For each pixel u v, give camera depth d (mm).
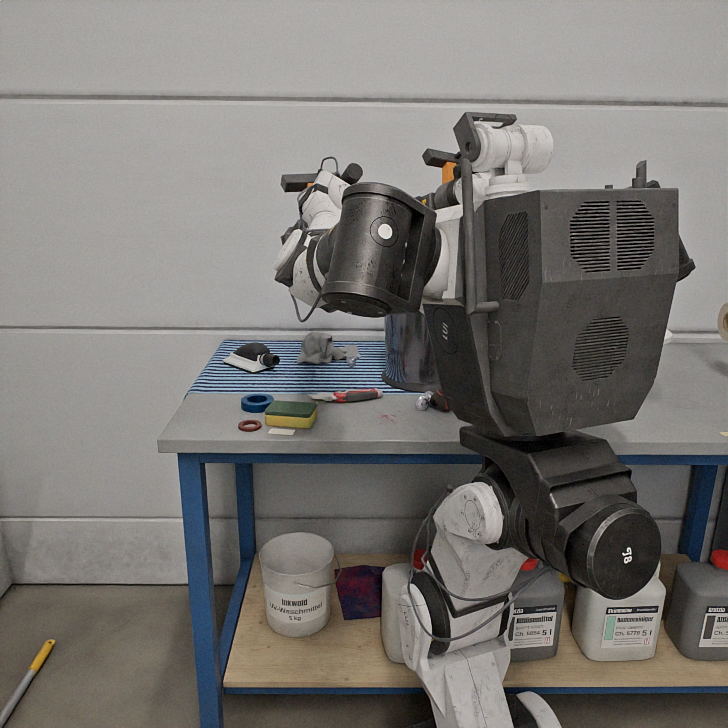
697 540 2078
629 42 1706
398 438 1288
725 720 1695
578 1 1675
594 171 1804
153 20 1678
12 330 1927
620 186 1817
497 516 910
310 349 1764
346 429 1326
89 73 1714
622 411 844
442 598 1150
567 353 774
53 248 1852
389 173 1800
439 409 1433
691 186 1819
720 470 2089
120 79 1720
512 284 779
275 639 1714
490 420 868
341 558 2057
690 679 1596
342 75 1723
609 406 832
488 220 811
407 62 1715
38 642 1938
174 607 2094
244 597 1873
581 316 762
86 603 2106
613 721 1690
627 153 1791
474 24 1689
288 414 1322
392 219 809
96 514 2112
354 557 2062
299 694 1765
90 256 1860
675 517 2139
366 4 1672
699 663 1646
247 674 1599
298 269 994
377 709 1720
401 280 843
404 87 1734
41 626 2003
